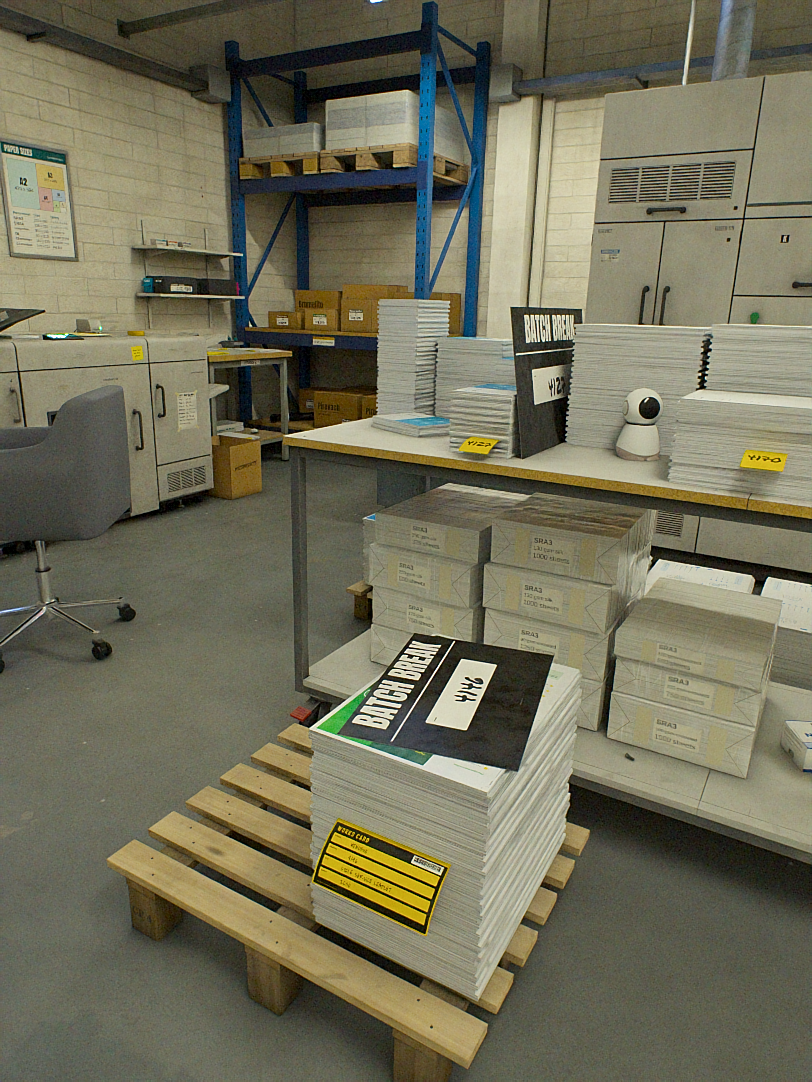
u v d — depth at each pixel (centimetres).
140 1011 131.5
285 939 130.0
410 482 420.2
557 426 185.3
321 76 609.3
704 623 179.3
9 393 340.0
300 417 622.0
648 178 322.2
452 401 170.1
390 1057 124.6
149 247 501.7
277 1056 124.3
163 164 522.3
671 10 476.3
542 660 148.5
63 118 453.9
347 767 120.8
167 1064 122.5
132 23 470.3
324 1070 122.2
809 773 170.9
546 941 148.3
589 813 186.3
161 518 427.8
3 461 228.8
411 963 124.5
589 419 183.3
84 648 266.9
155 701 233.0
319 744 122.9
